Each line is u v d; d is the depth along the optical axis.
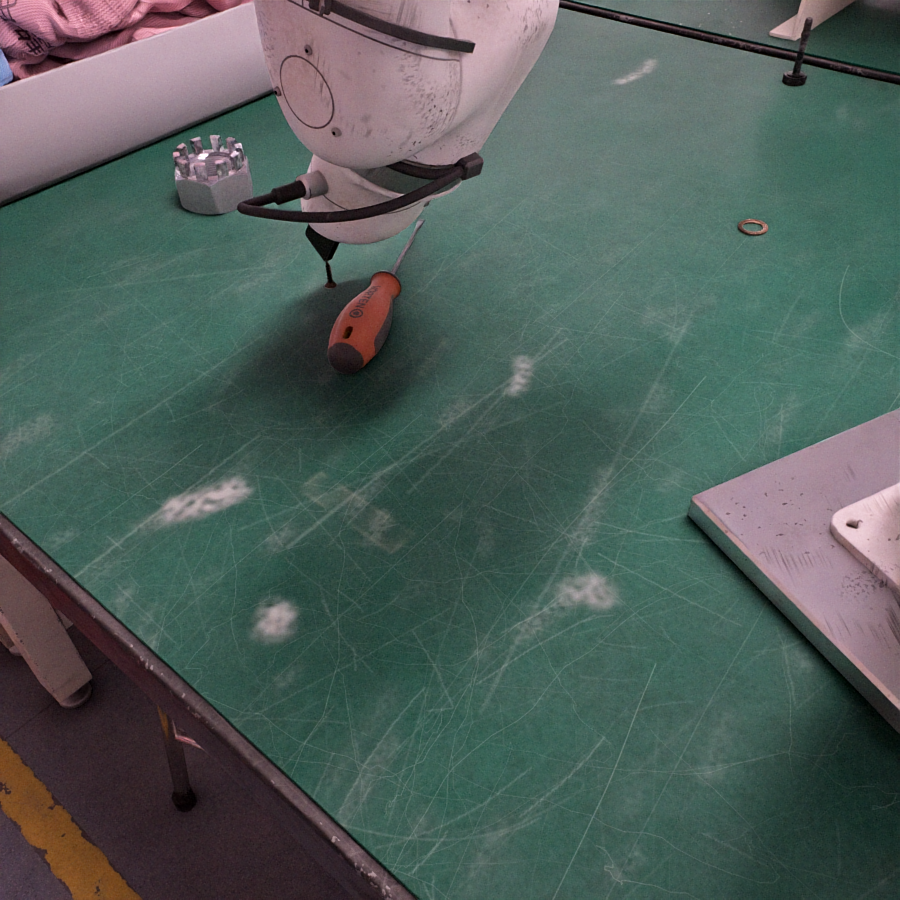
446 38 0.302
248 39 0.679
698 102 0.683
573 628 0.341
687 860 0.278
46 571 0.373
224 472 0.408
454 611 0.348
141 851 1.062
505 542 0.373
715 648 0.332
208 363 0.468
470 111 0.349
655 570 0.360
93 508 0.395
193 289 0.519
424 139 0.334
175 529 0.384
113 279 0.529
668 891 0.272
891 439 0.391
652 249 0.535
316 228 0.438
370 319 0.451
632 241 0.542
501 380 0.450
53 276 0.533
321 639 0.341
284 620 0.348
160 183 0.616
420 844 0.284
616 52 0.762
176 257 0.545
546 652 0.333
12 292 0.522
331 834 0.289
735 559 0.357
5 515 0.393
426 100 0.315
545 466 0.405
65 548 0.378
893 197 0.568
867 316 0.479
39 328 0.495
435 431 0.424
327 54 0.300
